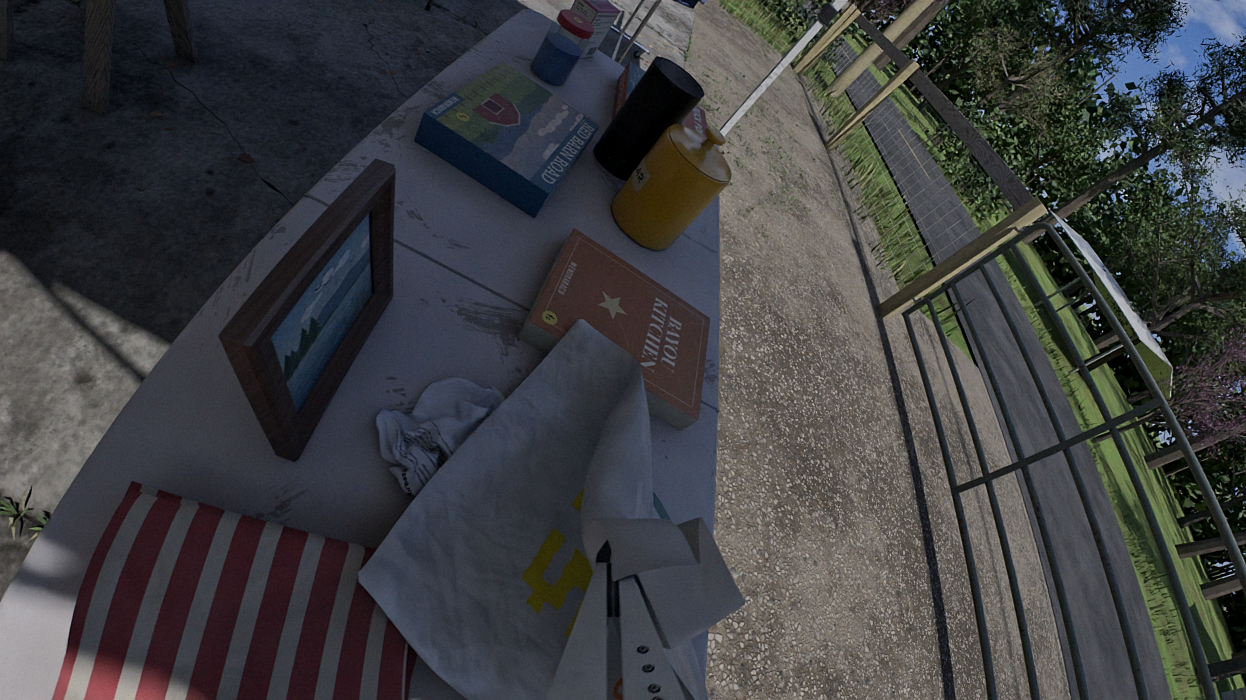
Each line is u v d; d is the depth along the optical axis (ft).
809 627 5.182
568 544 1.508
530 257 2.075
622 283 2.144
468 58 2.598
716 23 18.625
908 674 5.721
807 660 4.927
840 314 9.800
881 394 9.122
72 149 3.046
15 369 2.284
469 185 2.084
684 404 1.986
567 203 2.405
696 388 2.075
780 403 6.960
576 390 1.746
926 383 9.223
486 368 1.690
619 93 3.259
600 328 1.931
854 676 5.182
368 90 5.447
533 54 3.043
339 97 5.124
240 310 0.825
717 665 4.320
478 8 8.059
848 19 20.377
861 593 5.966
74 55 3.325
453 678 1.071
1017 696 7.075
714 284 2.789
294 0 5.495
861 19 19.685
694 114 3.544
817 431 7.166
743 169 10.799
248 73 4.521
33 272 2.559
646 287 2.225
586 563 1.510
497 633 1.212
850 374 8.726
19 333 2.371
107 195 3.121
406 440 1.404
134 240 3.141
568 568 1.468
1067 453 6.207
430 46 6.623
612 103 3.278
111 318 2.827
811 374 7.879
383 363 1.483
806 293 9.316
